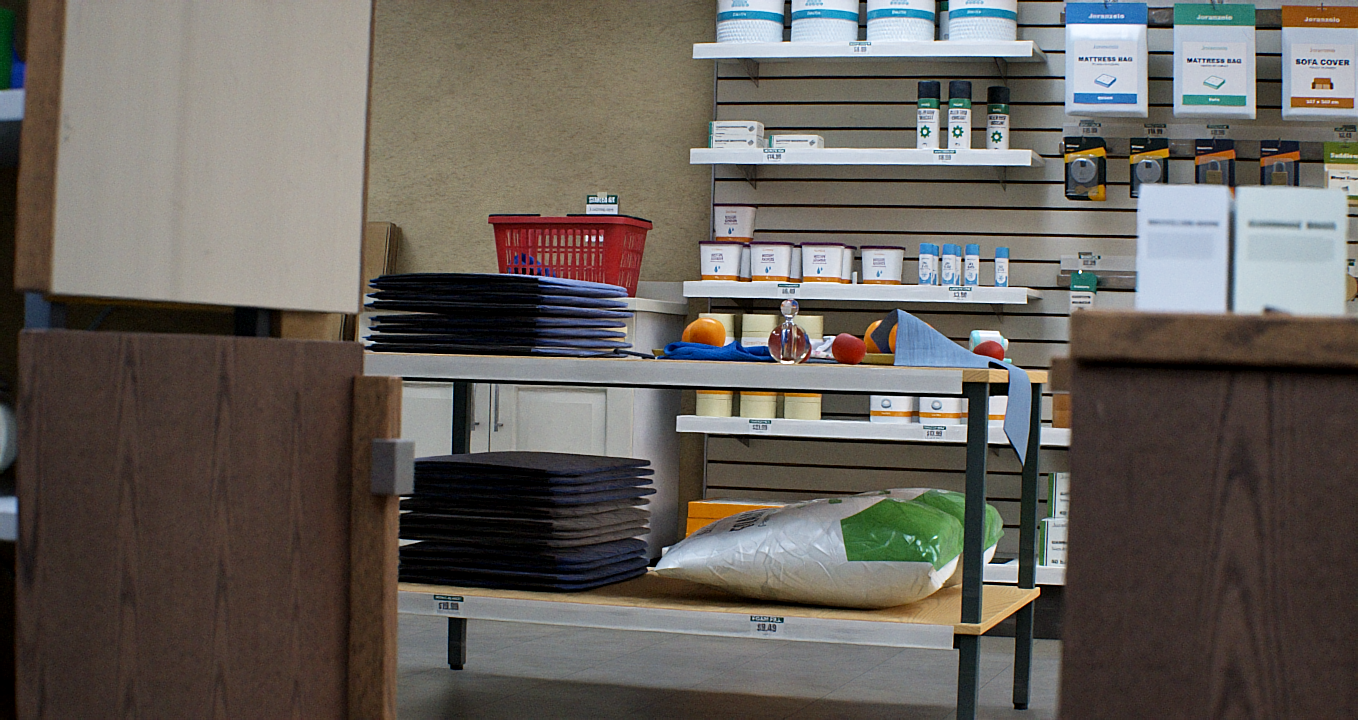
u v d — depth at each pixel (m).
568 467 4.334
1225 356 1.525
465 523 4.340
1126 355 1.547
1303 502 1.514
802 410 6.097
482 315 4.329
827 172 6.404
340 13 2.354
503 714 4.367
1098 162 5.992
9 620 2.461
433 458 4.451
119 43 1.923
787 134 6.440
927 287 5.998
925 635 3.926
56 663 1.850
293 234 2.273
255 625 2.208
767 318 6.139
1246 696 1.526
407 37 6.832
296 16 2.255
